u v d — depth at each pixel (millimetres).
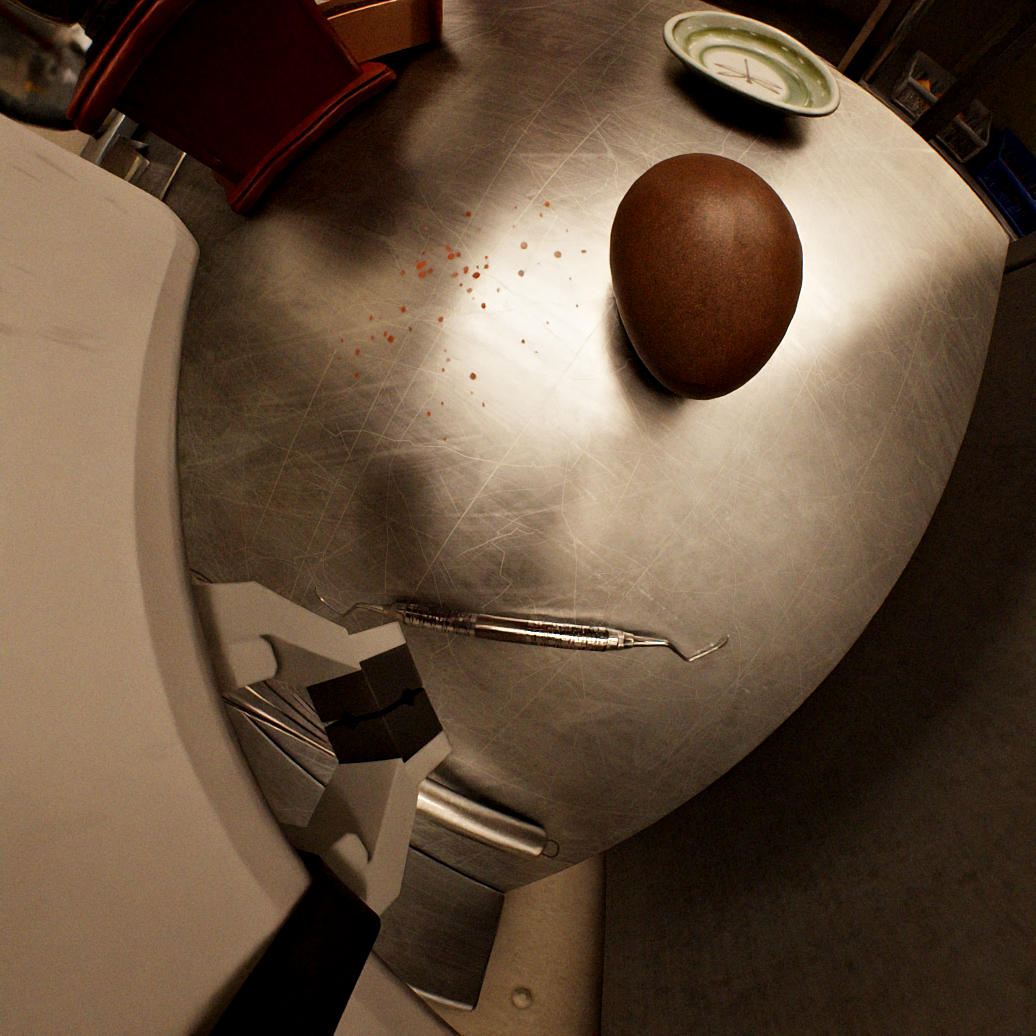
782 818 137
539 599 137
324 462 147
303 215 137
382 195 129
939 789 59
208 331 155
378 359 138
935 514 158
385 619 151
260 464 155
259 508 158
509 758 149
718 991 58
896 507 103
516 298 125
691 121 98
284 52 67
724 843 158
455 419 135
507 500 135
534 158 115
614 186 111
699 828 188
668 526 125
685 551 125
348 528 149
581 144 110
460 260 127
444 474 138
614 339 121
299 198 136
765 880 107
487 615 137
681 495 123
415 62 114
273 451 153
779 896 90
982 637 81
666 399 120
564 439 128
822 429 109
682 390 90
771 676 122
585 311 121
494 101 113
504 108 113
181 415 165
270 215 140
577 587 134
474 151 119
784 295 64
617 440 125
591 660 136
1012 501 86
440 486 139
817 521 113
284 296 143
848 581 112
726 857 146
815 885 79
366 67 104
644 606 130
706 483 120
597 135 108
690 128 99
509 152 116
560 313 123
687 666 129
